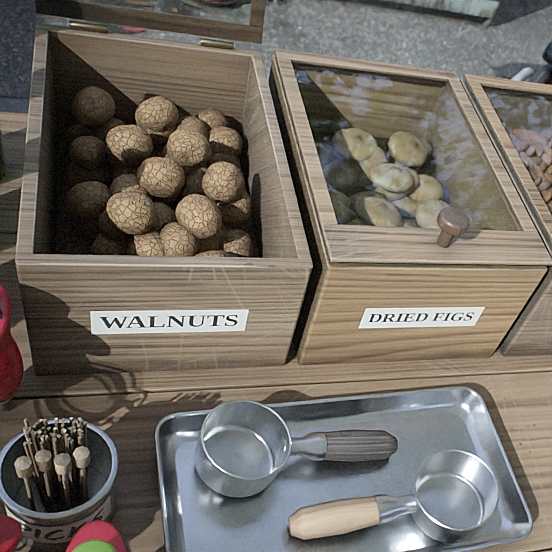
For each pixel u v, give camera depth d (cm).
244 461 47.6
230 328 49.2
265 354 52.9
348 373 56.2
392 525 48.5
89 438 42.1
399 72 64.2
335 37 262.7
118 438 47.1
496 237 52.8
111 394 49.4
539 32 319.6
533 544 51.2
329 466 50.0
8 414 46.0
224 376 52.6
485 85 67.8
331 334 53.0
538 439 57.6
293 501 47.5
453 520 49.3
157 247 50.2
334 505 45.6
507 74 284.2
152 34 229.2
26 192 43.3
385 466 51.3
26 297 42.0
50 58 55.7
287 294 48.0
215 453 47.1
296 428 51.1
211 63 60.0
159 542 43.6
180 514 44.6
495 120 63.8
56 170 59.3
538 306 57.2
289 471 48.8
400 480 50.9
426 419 55.1
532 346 62.1
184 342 49.3
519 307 56.6
